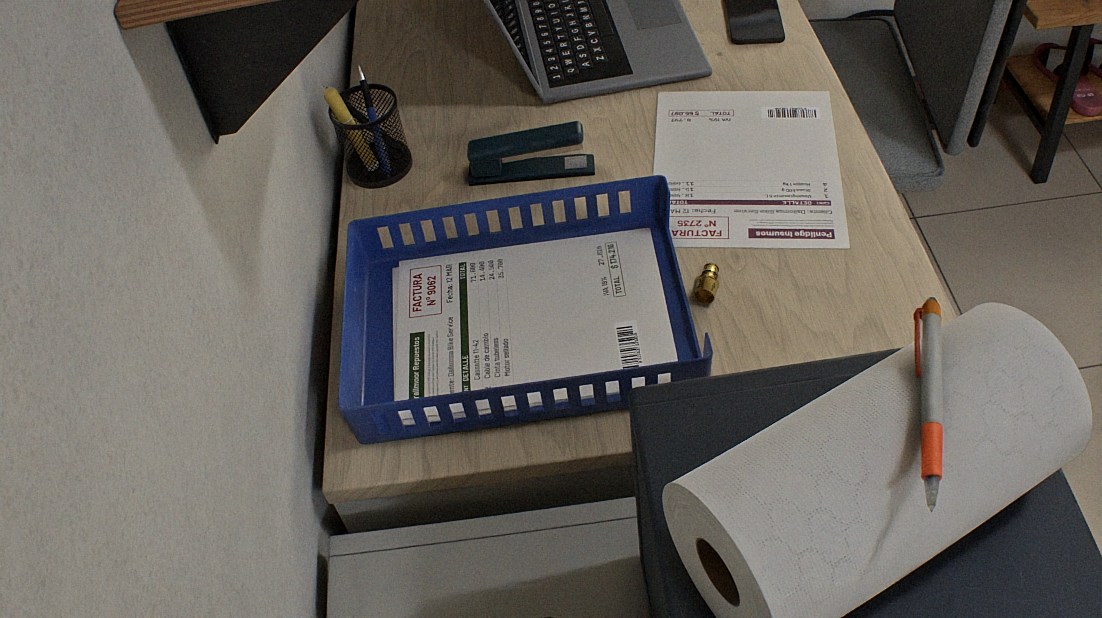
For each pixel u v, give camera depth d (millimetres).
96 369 545
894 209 1088
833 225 1081
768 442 533
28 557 443
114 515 538
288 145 1053
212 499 692
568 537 901
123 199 613
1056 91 1956
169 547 605
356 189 1214
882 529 501
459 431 952
